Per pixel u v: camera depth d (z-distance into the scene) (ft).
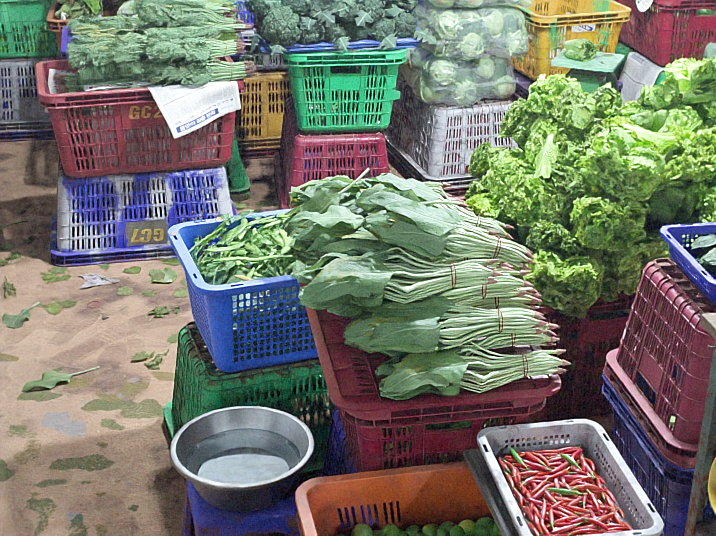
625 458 9.567
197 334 10.192
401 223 7.591
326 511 7.293
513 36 15.251
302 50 13.921
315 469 9.907
